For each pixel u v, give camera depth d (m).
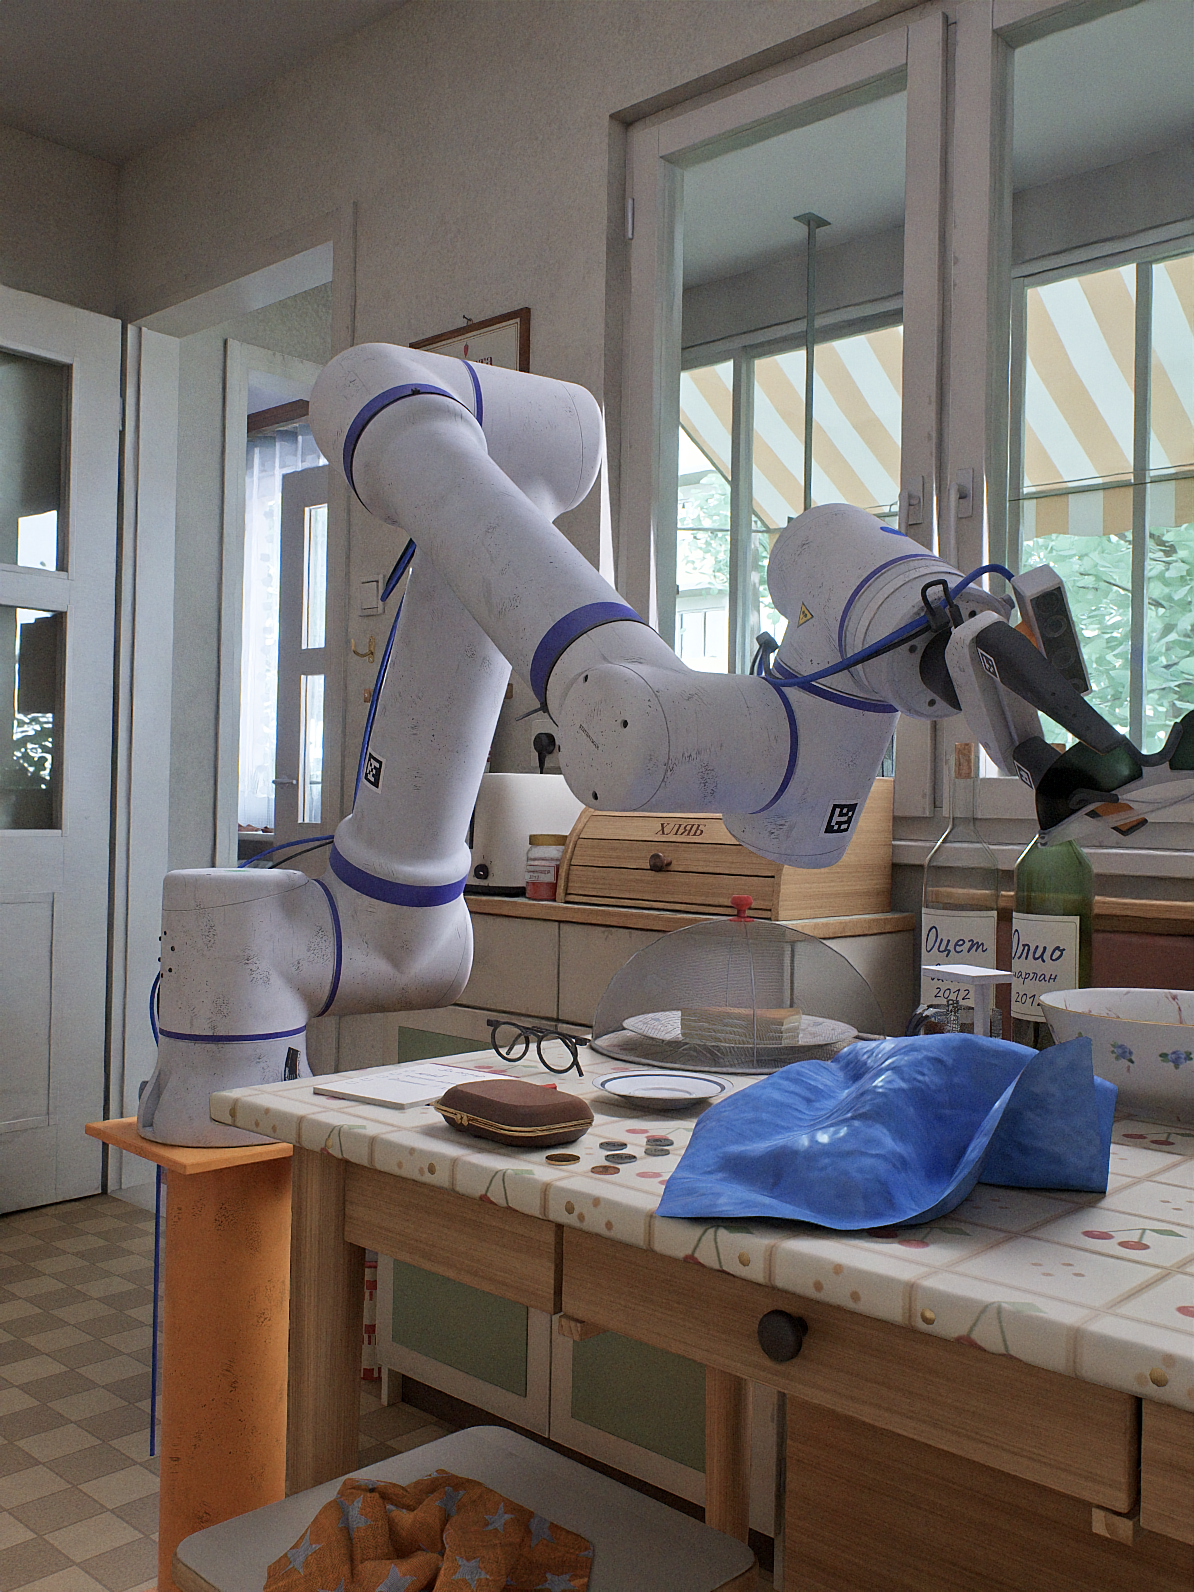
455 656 1.491
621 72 2.496
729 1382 1.589
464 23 2.779
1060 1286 0.750
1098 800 0.780
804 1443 1.712
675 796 0.964
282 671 5.219
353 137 3.010
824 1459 1.693
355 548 2.975
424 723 1.520
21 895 3.382
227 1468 1.530
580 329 2.549
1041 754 0.868
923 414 2.106
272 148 3.211
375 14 2.941
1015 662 0.810
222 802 3.898
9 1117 3.369
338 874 1.606
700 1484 1.894
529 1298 1.042
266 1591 0.983
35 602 3.404
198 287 3.385
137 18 2.974
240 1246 1.536
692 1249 0.850
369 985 1.615
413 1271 2.291
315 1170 1.184
